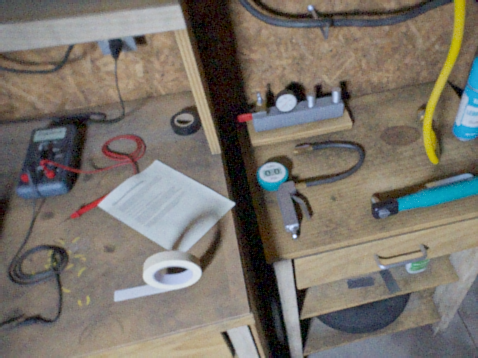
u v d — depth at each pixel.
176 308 0.706
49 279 0.742
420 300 1.529
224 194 0.848
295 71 1.074
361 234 0.908
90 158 0.911
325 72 1.099
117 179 0.875
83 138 0.947
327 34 0.874
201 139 0.941
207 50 0.977
